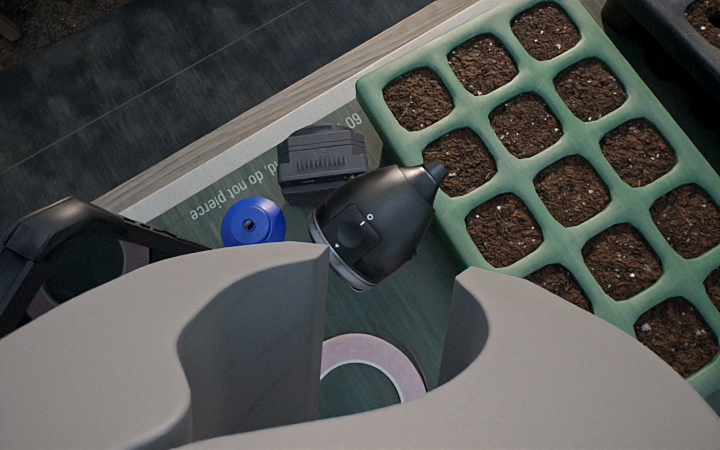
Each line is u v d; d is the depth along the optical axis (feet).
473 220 0.979
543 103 1.037
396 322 1.121
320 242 0.567
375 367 1.098
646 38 1.277
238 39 4.336
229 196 1.212
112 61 4.337
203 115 4.165
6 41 4.448
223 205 1.207
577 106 1.026
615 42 1.277
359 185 0.571
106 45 4.375
